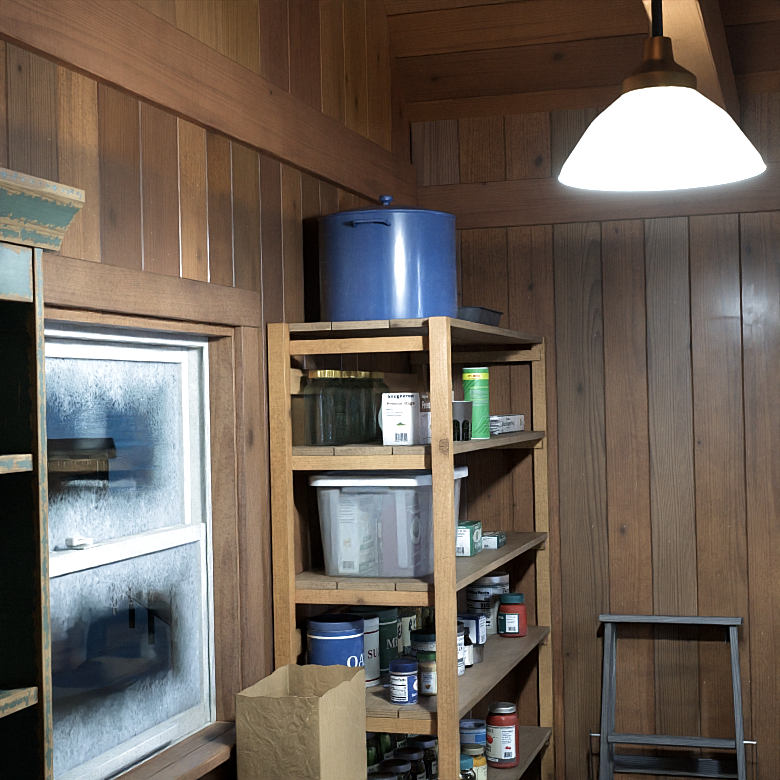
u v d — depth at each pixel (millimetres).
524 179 4070
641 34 3851
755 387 3898
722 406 3925
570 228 4054
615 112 1941
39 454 1569
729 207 3895
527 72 3999
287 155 3103
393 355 3968
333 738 2651
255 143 2920
